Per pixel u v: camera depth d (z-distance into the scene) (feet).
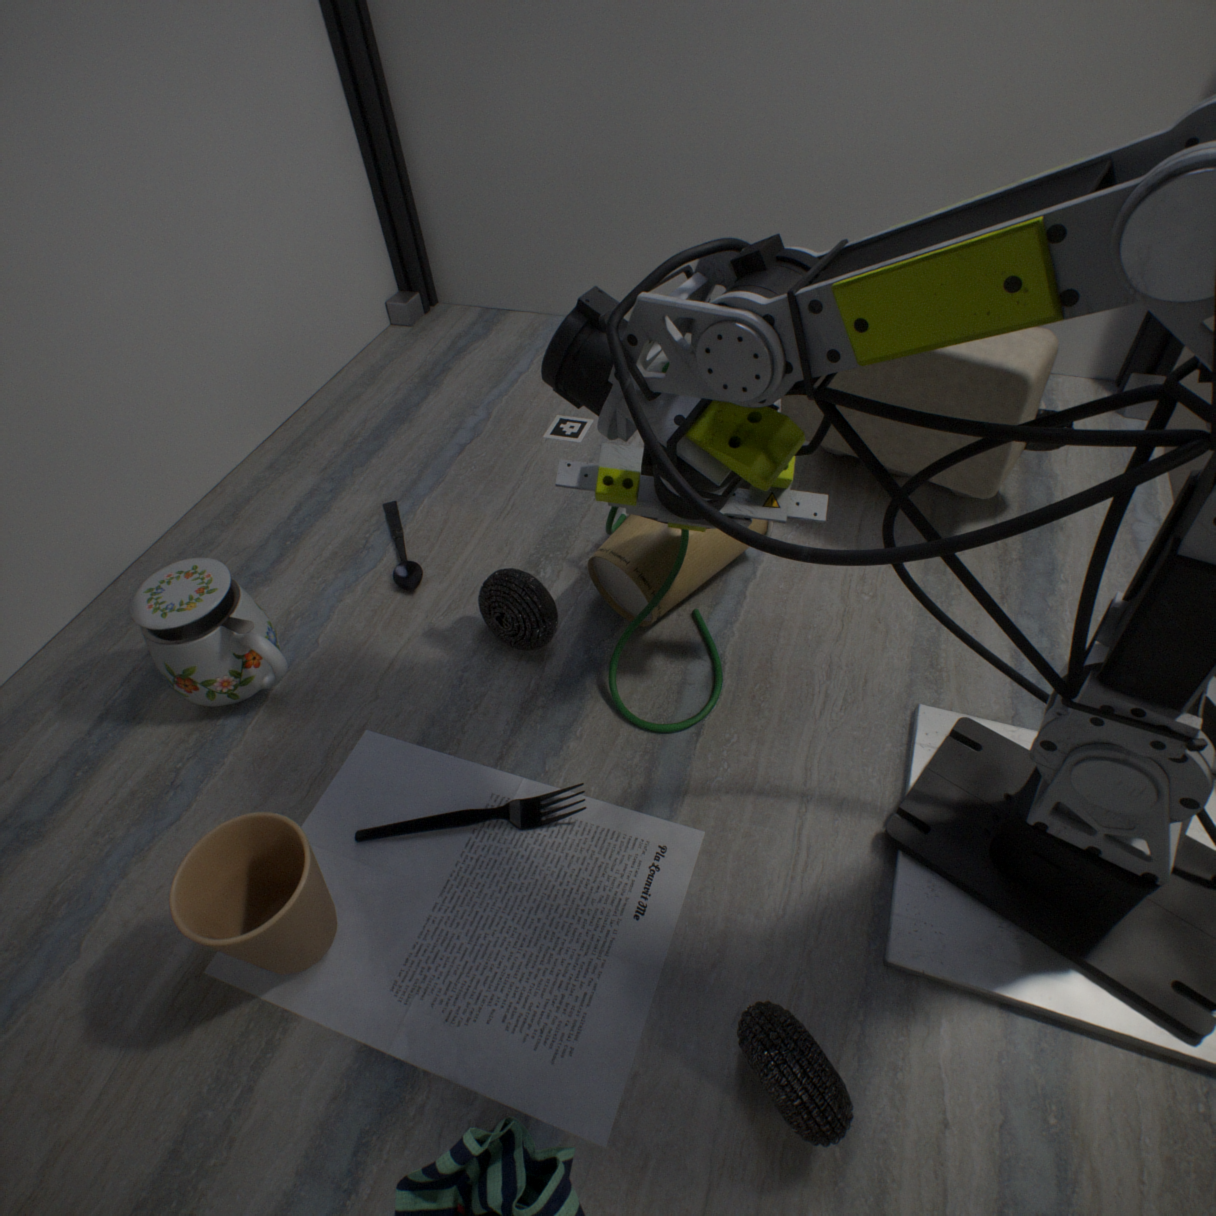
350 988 1.706
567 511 2.754
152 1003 1.714
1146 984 1.538
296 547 2.727
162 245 2.575
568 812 1.918
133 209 2.454
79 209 2.298
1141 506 2.574
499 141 3.249
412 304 3.746
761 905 1.768
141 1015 1.698
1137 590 1.288
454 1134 1.507
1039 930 1.622
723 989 1.652
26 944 1.825
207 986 1.731
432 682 2.275
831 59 2.650
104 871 1.938
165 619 2.003
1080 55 2.419
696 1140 1.473
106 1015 1.703
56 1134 1.556
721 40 2.721
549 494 2.826
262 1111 1.557
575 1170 1.454
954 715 2.034
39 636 2.463
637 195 3.214
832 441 2.537
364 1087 1.573
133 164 2.423
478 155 3.323
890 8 2.498
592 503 2.775
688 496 1.122
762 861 1.839
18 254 2.169
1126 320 2.907
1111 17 2.333
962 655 2.207
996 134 2.639
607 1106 1.520
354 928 1.796
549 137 3.167
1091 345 3.014
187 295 2.706
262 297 3.024
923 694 2.126
